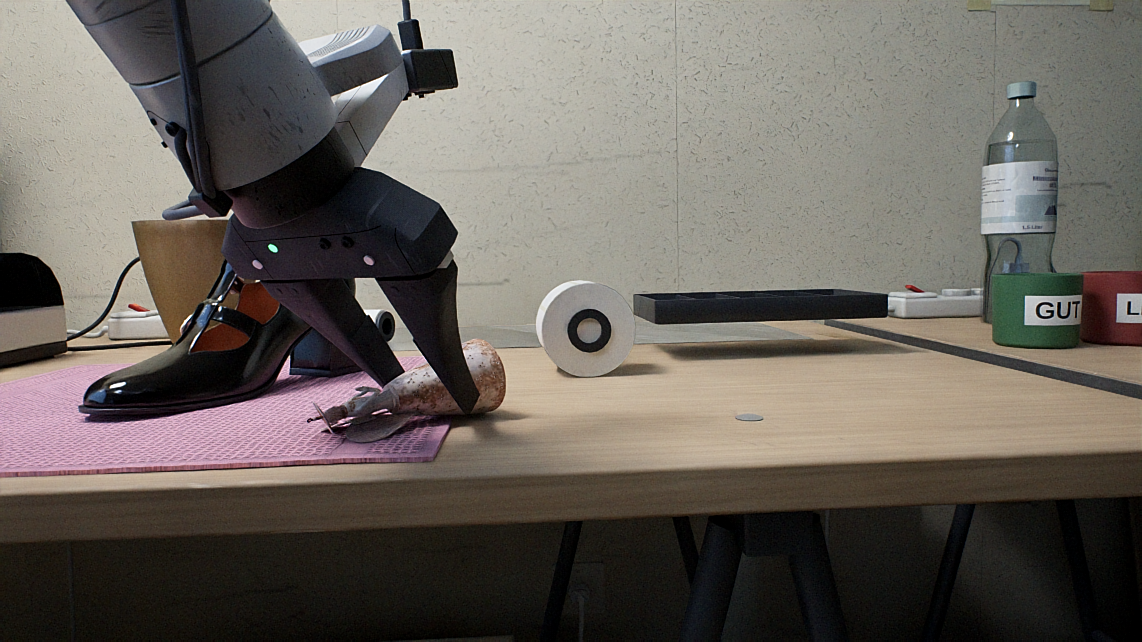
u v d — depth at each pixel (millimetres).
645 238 1216
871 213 1236
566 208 1205
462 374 452
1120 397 518
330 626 1238
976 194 1244
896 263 1245
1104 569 1314
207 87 307
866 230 1238
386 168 1182
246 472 379
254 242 390
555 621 1124
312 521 366
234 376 552
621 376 652
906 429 440
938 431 434
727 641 1282
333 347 657
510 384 624
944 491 385
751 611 1281
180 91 306
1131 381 584
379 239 356
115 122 1151
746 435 434
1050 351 749
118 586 1211
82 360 839
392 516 368
